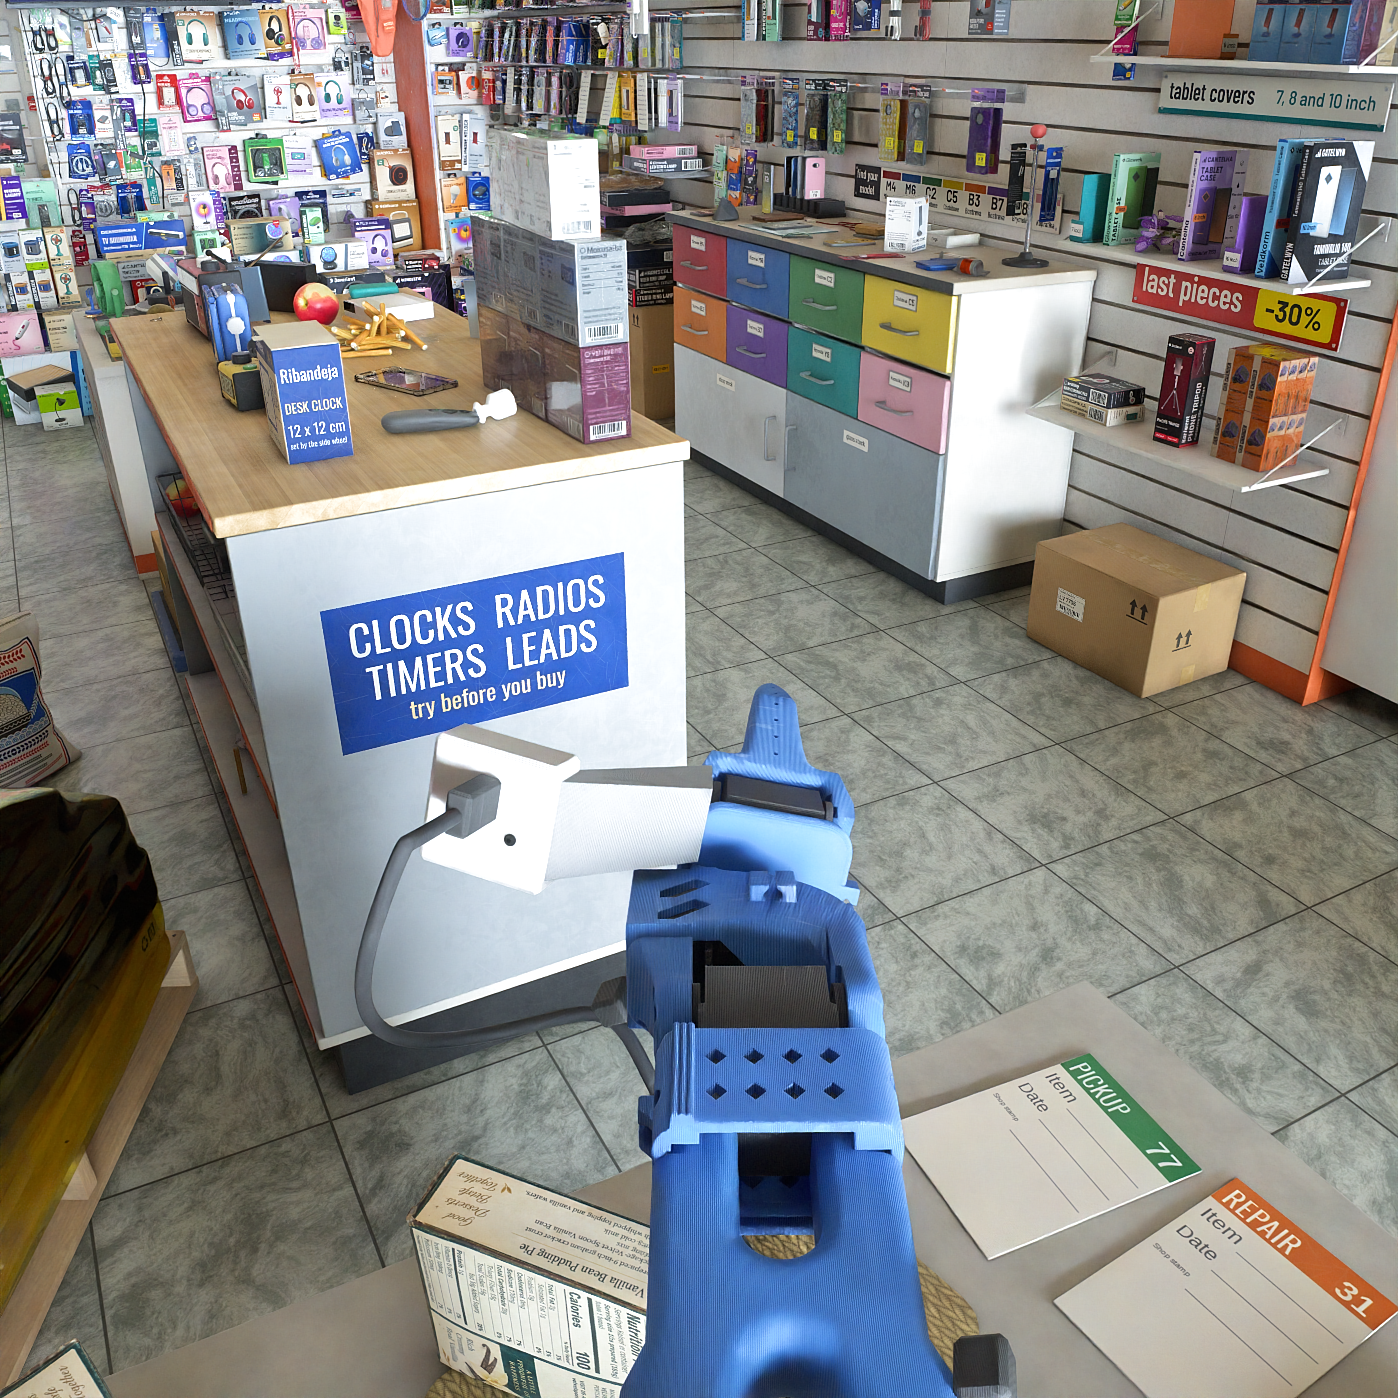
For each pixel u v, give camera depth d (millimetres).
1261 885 2295
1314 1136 1767
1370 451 2618
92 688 3010
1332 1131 1775
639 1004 316
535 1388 466
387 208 6678
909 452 3297
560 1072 1895
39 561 3745
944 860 2374
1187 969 2092
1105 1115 610
